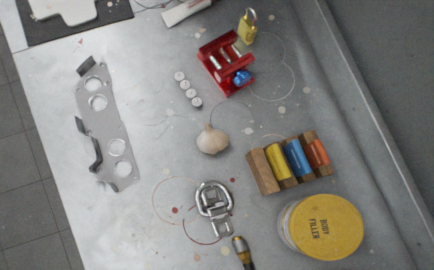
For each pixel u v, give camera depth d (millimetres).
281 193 644
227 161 657
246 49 683
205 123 606
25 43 708
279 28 685
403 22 469
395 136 574
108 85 684
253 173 641
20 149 1620
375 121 568
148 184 659
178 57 688
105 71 688
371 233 627
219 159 658
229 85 662
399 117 548
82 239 652
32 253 1555
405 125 541
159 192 656
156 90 682
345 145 649
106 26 704
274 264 629
